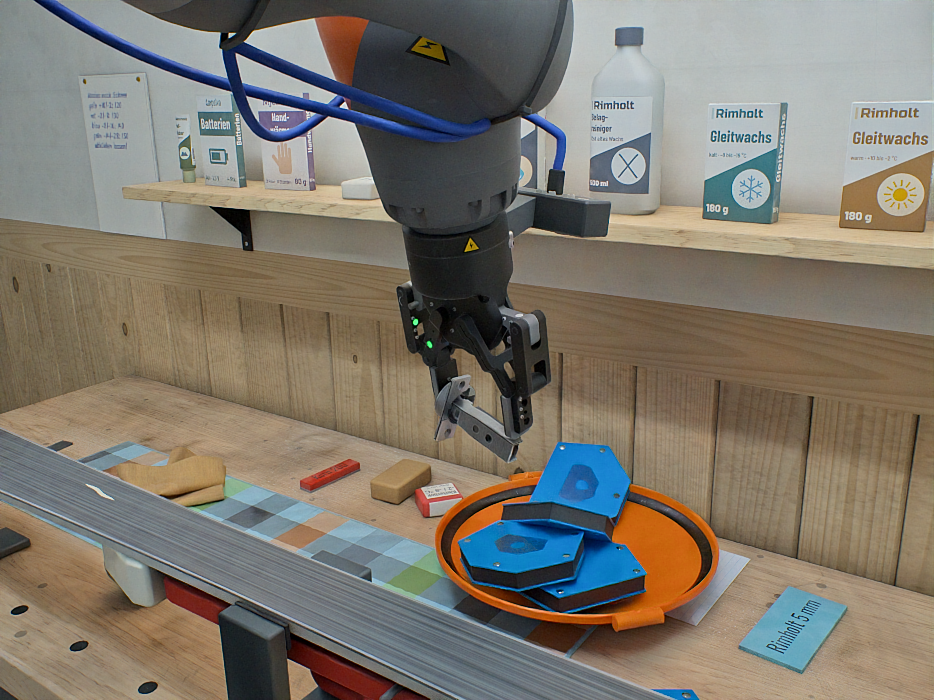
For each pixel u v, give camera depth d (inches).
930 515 37.51
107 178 66.33
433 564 41.58
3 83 71.81
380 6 16.58
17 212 75.67
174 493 47.90
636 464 45.49
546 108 43.36
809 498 40.48
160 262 65.35
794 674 33.37
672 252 41.38
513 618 37.20
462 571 37.97
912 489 37.68
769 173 34.20
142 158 63.18
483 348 24.27
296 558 29.55
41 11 66.19
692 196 40.13
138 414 62.22
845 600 38.03
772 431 40.71
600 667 34.03
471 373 50.45
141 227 65.36
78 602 39.23
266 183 51.62
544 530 38.20
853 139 32.43
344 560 29.64
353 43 19.91
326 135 52.39
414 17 16.99
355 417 57.12
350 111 20.47
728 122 34.76
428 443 53.85
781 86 36.69
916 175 31.65
